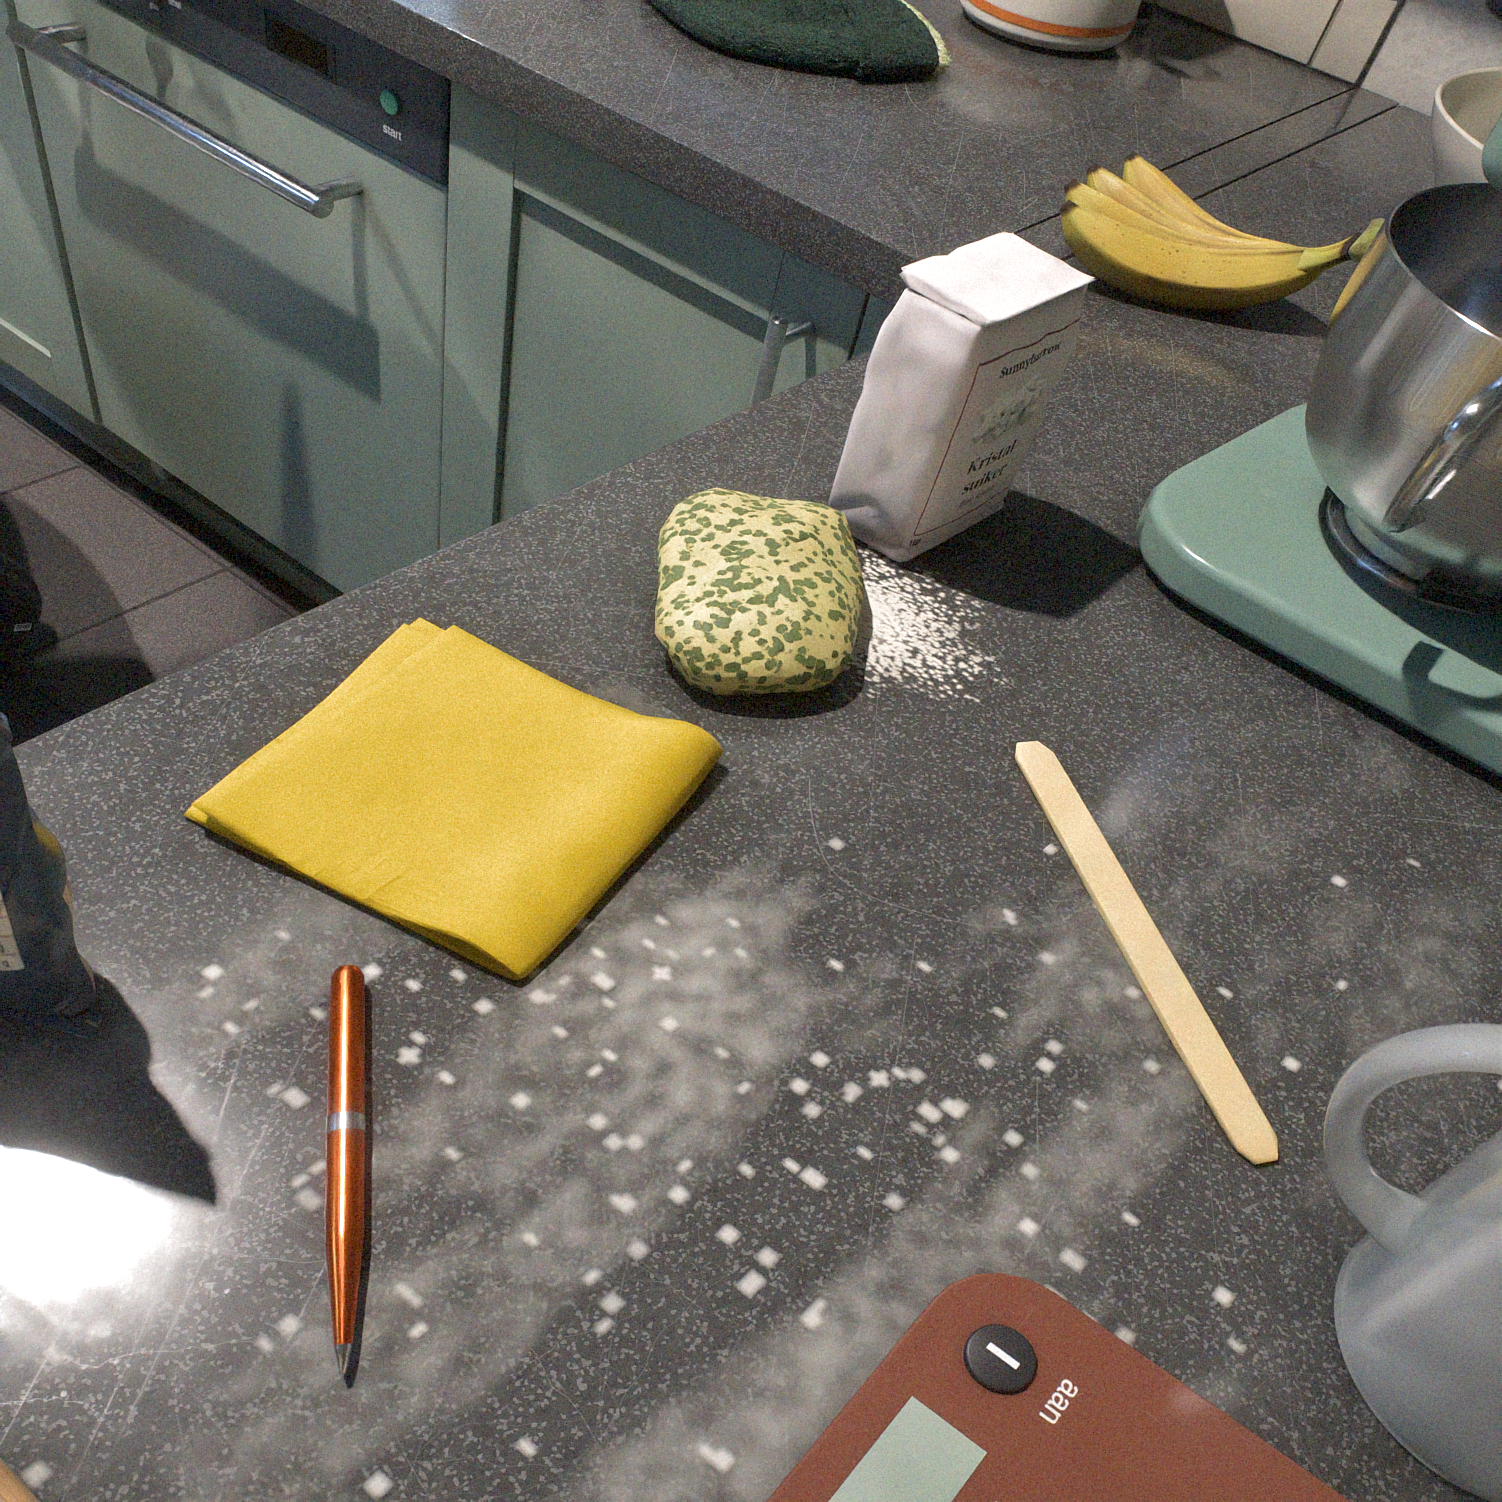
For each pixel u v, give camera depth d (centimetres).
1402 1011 54.7
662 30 110.3
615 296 113.3
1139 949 54.3
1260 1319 45.2
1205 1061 51.2
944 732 61.4
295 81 121.3
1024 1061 50.5
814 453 74.2
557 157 107.7
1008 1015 51.7
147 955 47.9
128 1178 42.7
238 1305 40.7
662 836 55.0
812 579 61.3
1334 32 124.4
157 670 175.0
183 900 49.6
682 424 116.9
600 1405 40.3
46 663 173.0
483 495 138.5
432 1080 46.4
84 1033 45.6
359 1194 42.5
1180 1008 52.6
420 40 106.7
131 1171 42.8
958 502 67.3
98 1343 39.4
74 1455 37.4
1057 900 55.8
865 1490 37.8
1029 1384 40.5
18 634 168.5
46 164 155.3
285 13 117.3
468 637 59.5
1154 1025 52.4
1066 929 54.9
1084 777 60.8
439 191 118.6
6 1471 35.9
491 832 52.8
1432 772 64.5
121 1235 41.5
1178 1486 39.2
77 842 50.6
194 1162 43.3
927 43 110.5
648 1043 48.6
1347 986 55.1
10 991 43.7
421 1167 44.3
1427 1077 52.7
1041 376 64.4
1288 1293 45.9
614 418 121.6
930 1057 50.0
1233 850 59.2
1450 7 118.8
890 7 112.4
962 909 54.8
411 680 57.2
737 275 103.4
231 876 50.6
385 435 144.0
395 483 147.8
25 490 193.7
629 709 59.4
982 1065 50.1
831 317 100.2
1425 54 121.8
